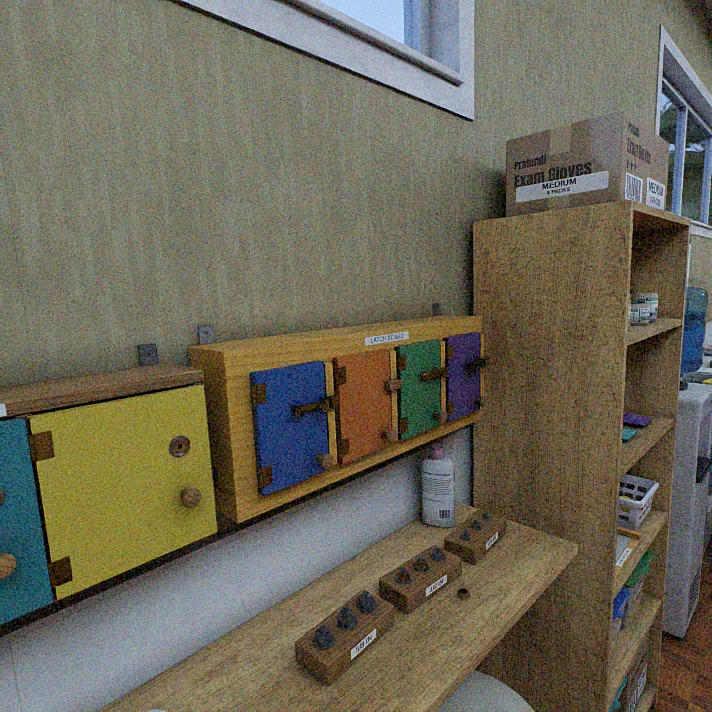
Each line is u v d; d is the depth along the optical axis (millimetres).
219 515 758
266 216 774
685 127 3037
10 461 450
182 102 661
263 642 751
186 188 675
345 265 908
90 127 583
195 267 695
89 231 592
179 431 568
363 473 991
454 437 1216
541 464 1125
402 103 985
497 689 943
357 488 974
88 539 506
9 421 452
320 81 829
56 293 572
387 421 844
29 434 461
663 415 1398
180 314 685
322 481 764
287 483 693
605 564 1047
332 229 877
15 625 570
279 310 808
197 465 589
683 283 1318
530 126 1390
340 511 944
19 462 456
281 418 675
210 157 697
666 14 2269
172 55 646
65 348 584
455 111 1108
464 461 1266
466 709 902
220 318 730
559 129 1067
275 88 766
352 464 811
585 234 984
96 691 637
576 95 1604
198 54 672
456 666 690
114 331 623
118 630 651
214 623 759
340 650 683
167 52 641
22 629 567
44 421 468
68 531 491
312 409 716
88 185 587
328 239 872
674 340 1352
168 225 662
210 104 690
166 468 561
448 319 1006
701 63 2868
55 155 560
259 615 814
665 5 2245
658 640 1494
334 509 931
